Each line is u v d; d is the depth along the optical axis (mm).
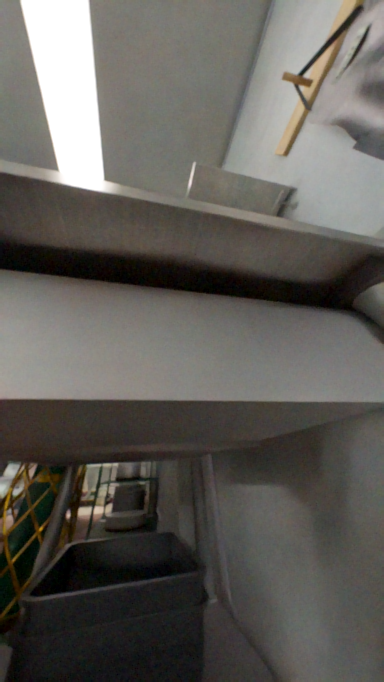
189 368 151
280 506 489
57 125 1129
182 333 176
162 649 331
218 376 150
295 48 671
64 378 127
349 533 334
